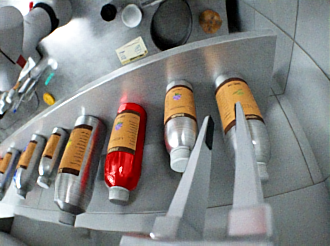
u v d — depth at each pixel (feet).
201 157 0.365
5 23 0.632
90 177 0.992
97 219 1.223
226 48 0.757
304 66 0.810
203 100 1.046
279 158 0.980
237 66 0.833
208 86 0.958
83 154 0.989
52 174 1.095
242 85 0.775
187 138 0.713
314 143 0.859
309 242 0.647
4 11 0.596
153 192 1.192
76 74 2.345
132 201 1.209
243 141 0.285
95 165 1.066
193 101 0.863
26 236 1.394
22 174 1.088
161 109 1.118
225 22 1.746
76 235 1.203
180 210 0.271
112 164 0.821
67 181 0.861
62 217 0.822
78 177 0.909
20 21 0.750
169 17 1.752
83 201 0.907
